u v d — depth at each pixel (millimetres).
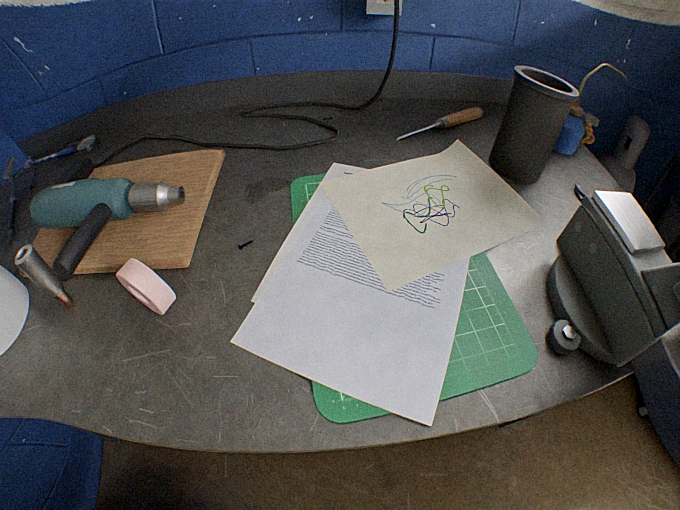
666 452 780
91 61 482
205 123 610
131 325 306
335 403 262
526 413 252
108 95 569
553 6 484
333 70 624
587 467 802
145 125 628
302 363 286
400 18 546
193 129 595
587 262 307
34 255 241
